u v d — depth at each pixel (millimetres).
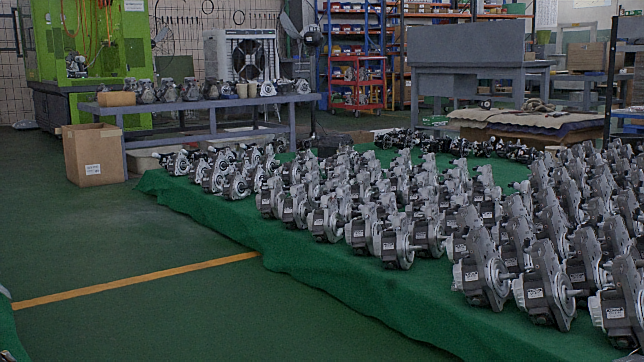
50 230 3317
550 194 2303
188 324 2113
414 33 5692
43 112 7218
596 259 1767
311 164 3245
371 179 3176
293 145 5393
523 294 1717
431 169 3096
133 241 3081
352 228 2316
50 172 5016
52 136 7348
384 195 2443
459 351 1763
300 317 2146
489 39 4970
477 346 1722
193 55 10037
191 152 4210
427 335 1885
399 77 9852
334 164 3645
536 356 1569
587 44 6556
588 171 3090
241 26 10419
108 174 4479
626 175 2649
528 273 1703
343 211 2563
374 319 2116
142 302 2313
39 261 2813
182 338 2010
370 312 2107
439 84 5613
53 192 4261
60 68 5994
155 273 2619
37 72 6875
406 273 2113
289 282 2477
